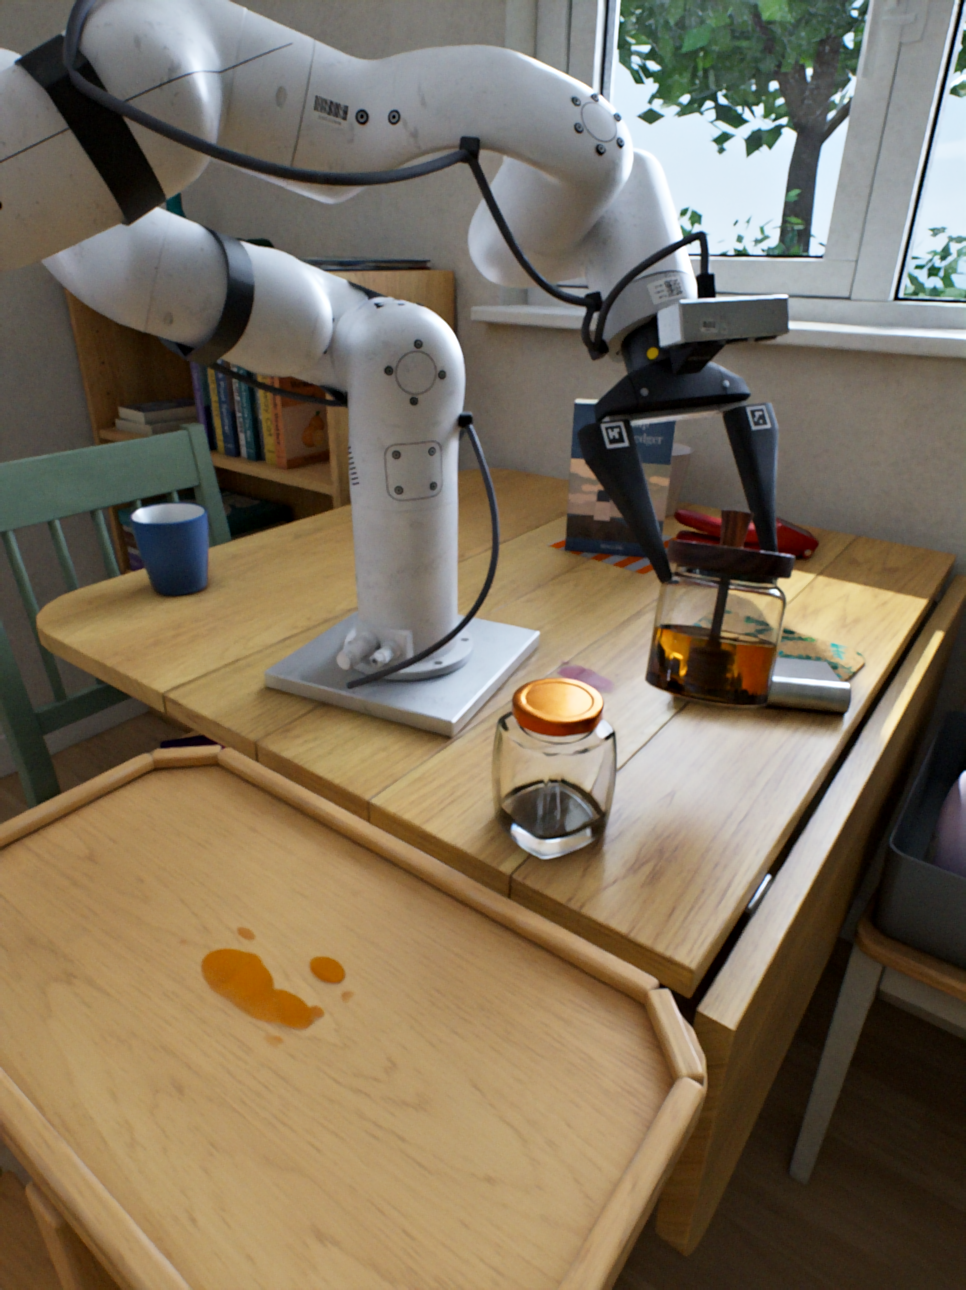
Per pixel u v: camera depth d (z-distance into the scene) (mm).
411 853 533
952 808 825
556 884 522
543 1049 417
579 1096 394
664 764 646
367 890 518
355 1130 377
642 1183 346
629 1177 348
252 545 1107
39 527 1782
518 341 1440
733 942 1444
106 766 1905
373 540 693
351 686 691
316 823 578
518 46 1293
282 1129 377
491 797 604
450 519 704
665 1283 966
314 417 1494
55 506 1026
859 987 907
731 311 521
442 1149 370
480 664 760
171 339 597
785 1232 1018
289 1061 409
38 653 1860
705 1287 962
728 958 505
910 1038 1272
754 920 534
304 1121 381
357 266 1343
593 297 581
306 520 1211
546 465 1496
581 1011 438
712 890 519
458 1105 389
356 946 477
